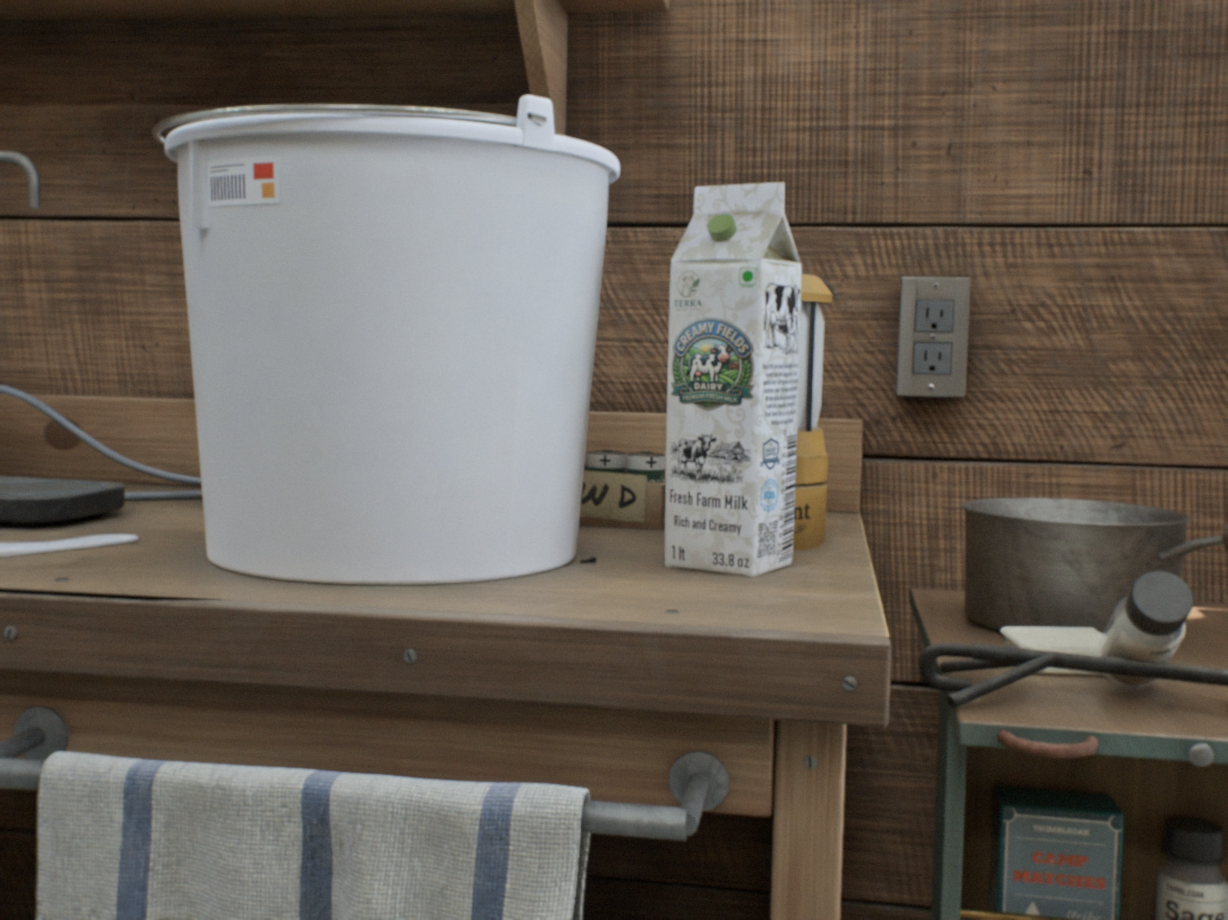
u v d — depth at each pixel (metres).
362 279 0.772
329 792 0.673
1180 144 1.191
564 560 0.887
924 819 1.274
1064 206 1.211
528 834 0.655
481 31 1.285
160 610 0.735
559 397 0.850
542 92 1.196
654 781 0.727
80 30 1.354
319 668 0.722
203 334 0.831
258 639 0.727
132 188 1.358
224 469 0.829
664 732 0.724
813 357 0.984
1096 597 0.951
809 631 0.697
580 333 0.865
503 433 0.815
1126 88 1.195
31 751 0.783
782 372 0.869
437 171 0.770
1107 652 0.828
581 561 0.903
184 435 1.343
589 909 1.338
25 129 1.372
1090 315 1.213
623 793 0.731
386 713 0.750
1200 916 0.814
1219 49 1.180
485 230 0.787
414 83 1.300
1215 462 1.205
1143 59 1.191
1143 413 1.212
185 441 1.344
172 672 0.737
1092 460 1.223
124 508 1.152
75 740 0.783
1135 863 0.860
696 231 0.885
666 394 1.283
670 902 1.323
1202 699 0.813
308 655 0.723
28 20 1.362
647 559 0.929
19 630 0.750
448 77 1.294
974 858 0.876
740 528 0.861
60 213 1.373
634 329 1.283
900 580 1.260
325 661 0.722
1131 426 1.215
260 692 0.762
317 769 0.759
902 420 1.248
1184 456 1.209
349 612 0.719
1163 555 0.954
